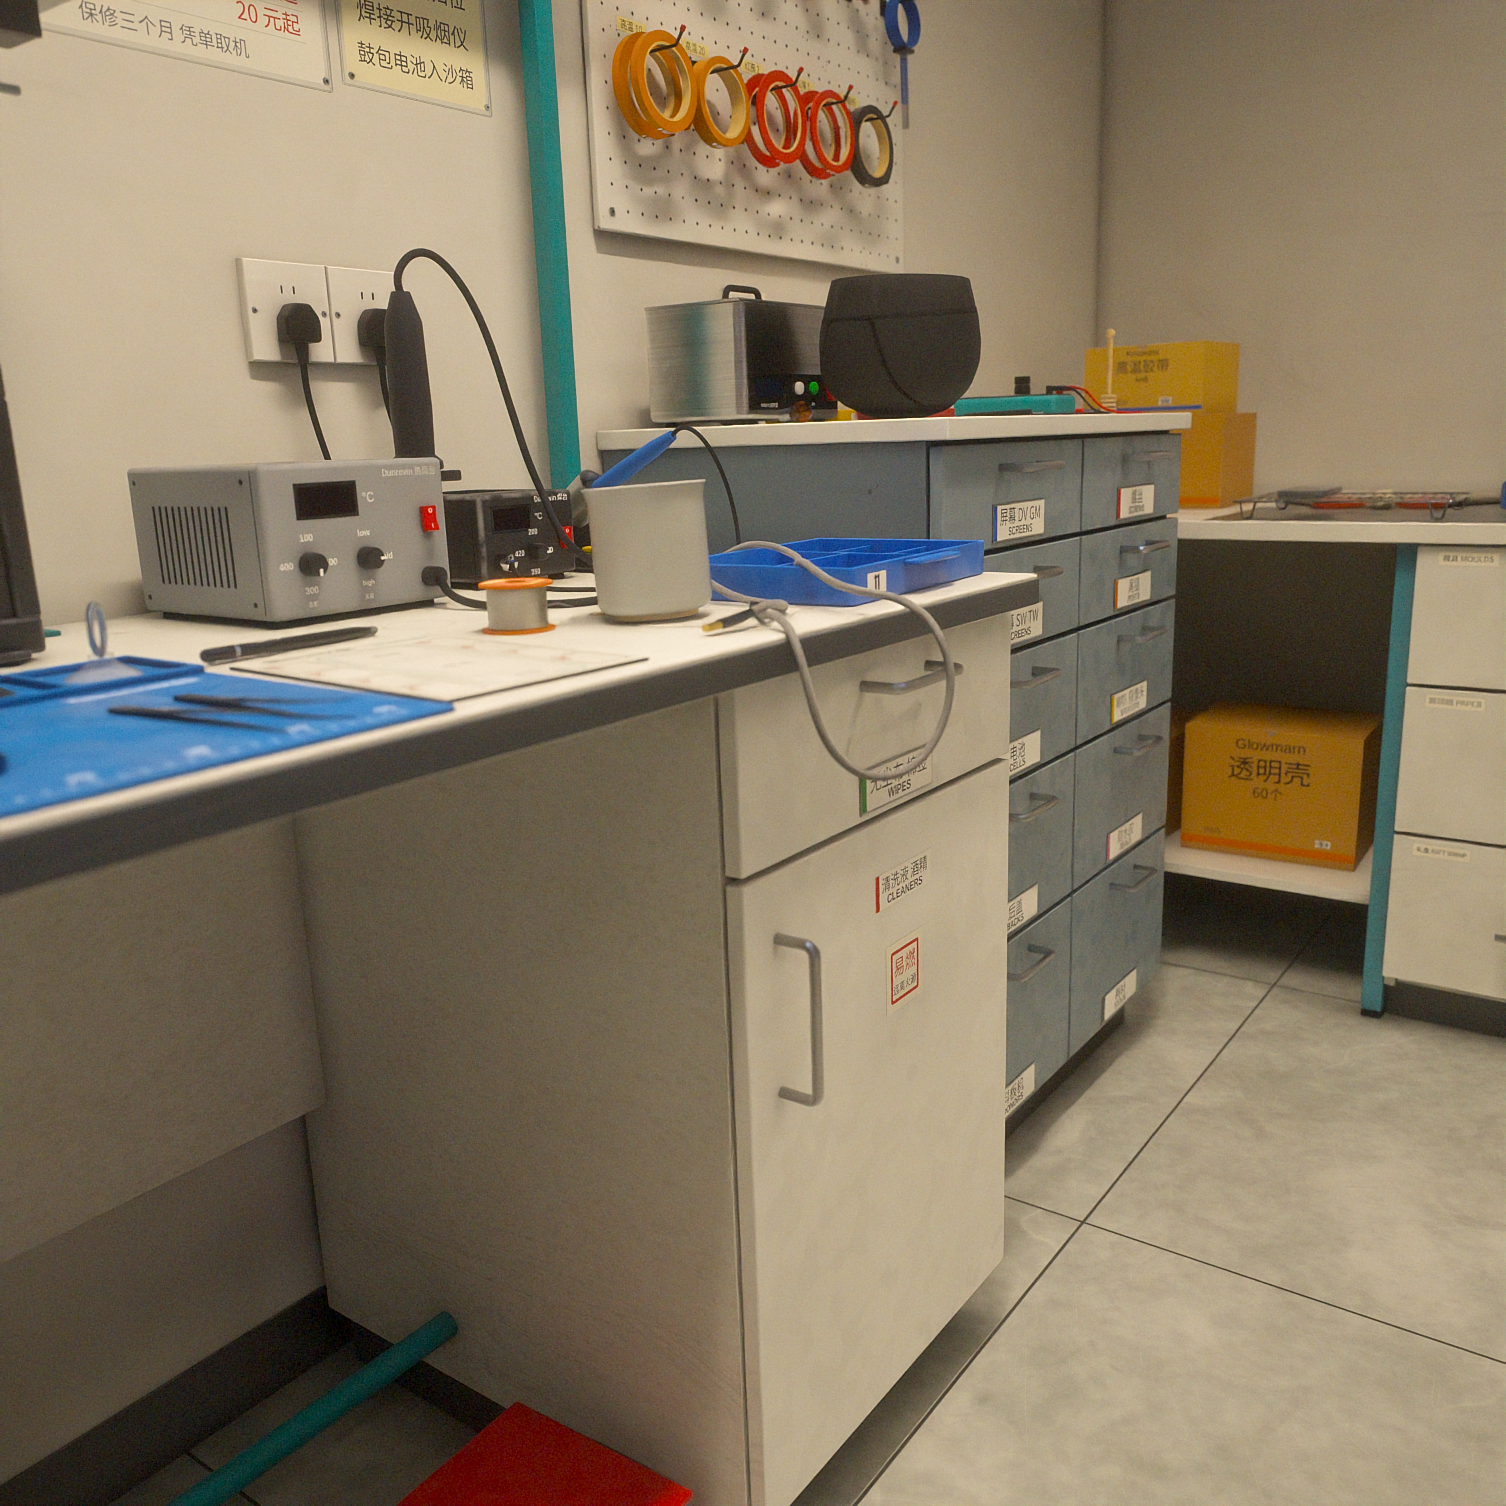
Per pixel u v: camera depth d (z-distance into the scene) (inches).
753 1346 38.68
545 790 38.82
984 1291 55.96
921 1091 45.19
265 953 46.65
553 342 55.17
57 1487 44.52
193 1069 44.86
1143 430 65.91
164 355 43.27
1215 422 87.44
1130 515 66.60
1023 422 54.72
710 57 60.40
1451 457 91.72
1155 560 70.44
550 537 48.90
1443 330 90.40
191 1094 44.90
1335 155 92.03
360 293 48.66
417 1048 45.36
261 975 46.62
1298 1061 75.02
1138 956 75.43
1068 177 97.18
